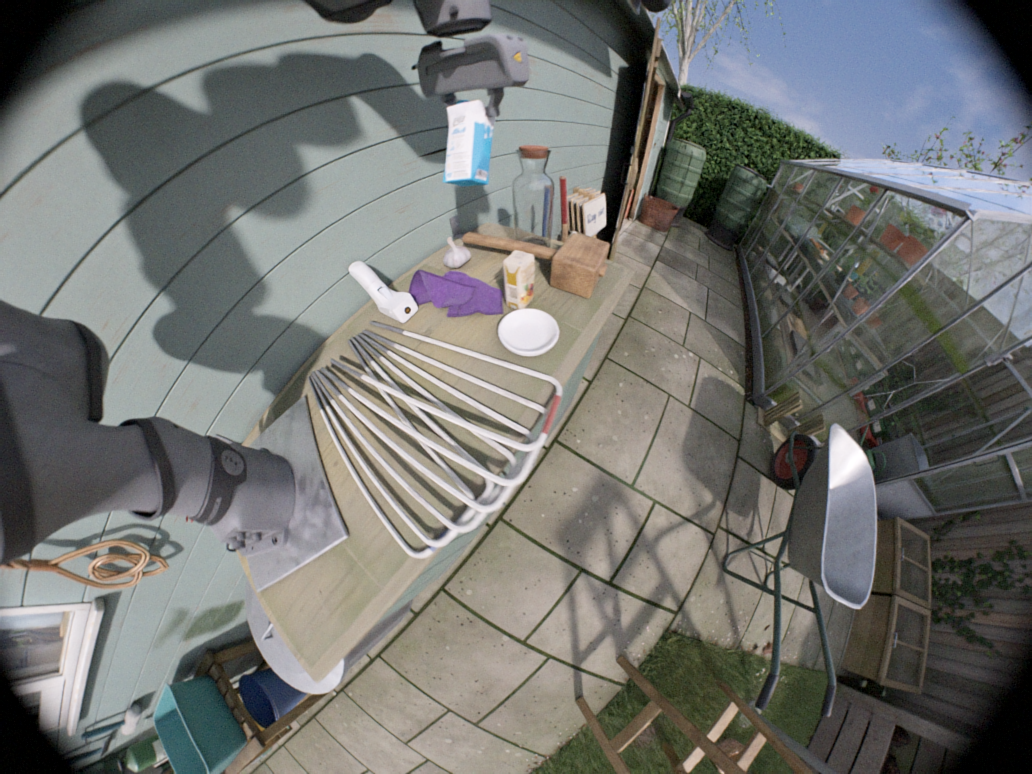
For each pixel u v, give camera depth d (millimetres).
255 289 235
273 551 191
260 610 238
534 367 353
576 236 429
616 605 698
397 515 250
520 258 331
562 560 834
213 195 99
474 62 126
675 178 1853
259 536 175
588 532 889
